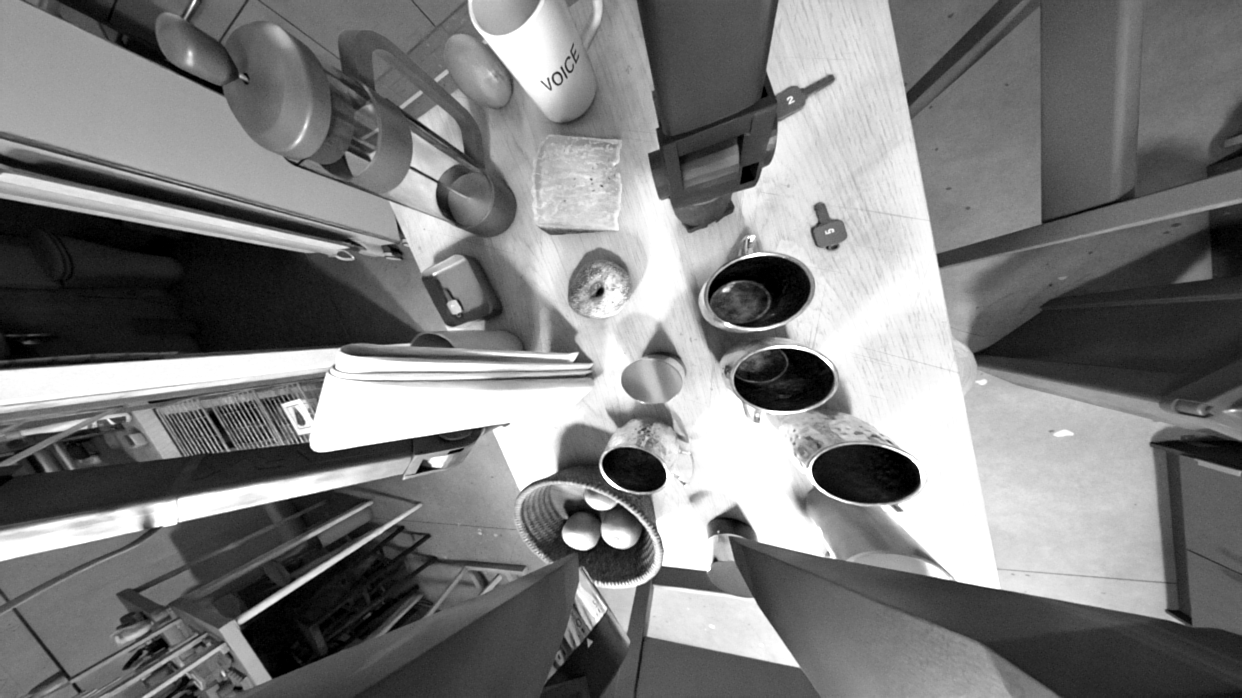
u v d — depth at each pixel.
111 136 0.627
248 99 0.161
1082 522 0.796
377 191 0.224
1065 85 0.240
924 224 0.218
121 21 0.734
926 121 0.696
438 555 1.967
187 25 0.132
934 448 0.253
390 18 0.837
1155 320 0.513
